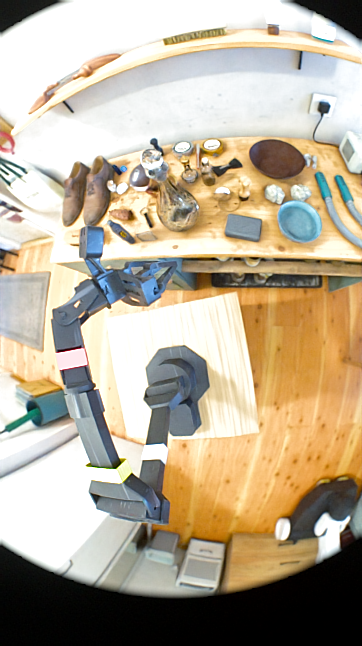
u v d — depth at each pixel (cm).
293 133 49.5
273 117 45.3
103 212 63.6
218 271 82.3
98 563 30.4
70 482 64.6
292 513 71.4
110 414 127.8
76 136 57.5
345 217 41.8
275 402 99.9
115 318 67.7
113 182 62.3
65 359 21.7
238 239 50.0
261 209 49.5
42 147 59.5
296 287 106.3
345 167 43.1
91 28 17.4
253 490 87.8
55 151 63.6
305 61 21.9
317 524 46.7
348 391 85.9
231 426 50.7
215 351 56.6
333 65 19.1
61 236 69.7
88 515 45.7
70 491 58.0
